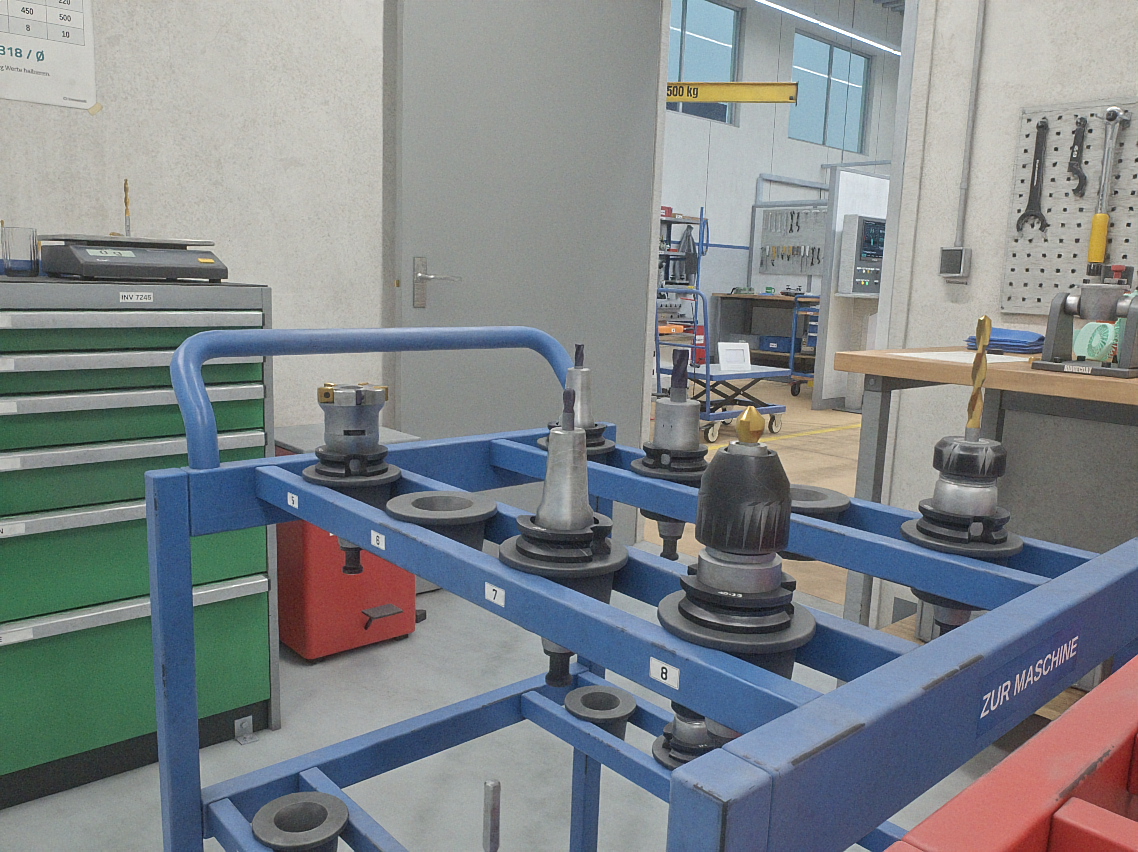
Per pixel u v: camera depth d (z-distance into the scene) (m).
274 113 2.509
